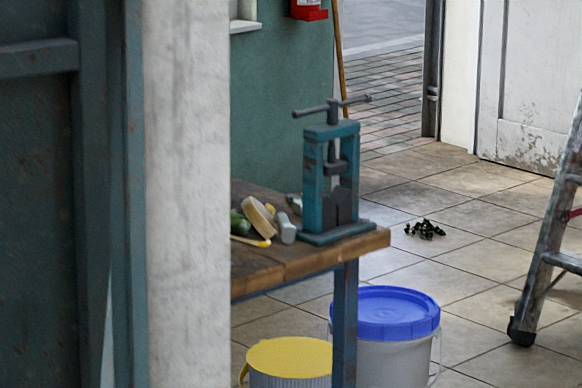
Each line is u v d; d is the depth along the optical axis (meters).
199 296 2.492
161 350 2.461
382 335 4.158
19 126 2.123
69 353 2.267
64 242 2.212
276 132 5.747
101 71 2.131
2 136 2.113
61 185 2.185
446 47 6.761
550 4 6.201
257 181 5.736
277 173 5.801
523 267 5.359
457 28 6.692
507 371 4.518
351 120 3.056
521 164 6.465
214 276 2.506
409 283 5.199
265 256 2.958
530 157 6.422
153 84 2.321
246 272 2.870
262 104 5.661
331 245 3.019
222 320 2.543
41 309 2.220
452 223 5.808
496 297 5.084
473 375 4.489
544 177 6.390
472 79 6.615
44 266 2.204
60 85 2.142
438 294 5.105
